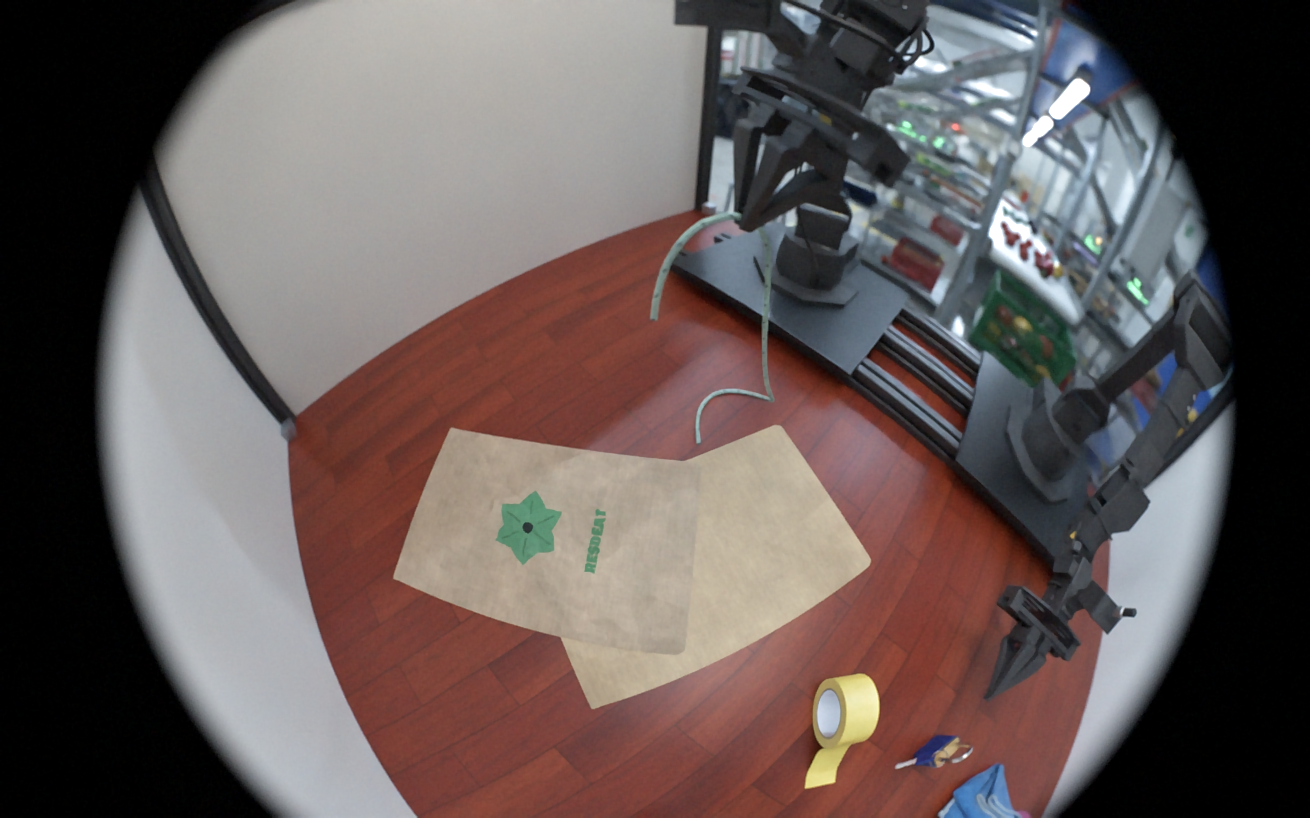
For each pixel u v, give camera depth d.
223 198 0.169
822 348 0.534
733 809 0.188
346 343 0.496
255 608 0.157
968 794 0.120
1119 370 0.210
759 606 0.342
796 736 0.242
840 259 0.585
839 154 0.176
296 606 0.232
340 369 0.508
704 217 0.934
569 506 0.410
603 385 0.532
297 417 0.456
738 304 0.645
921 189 1.786
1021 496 0.359
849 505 0.419
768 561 0.375
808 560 0.374
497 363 0.555
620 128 0.648
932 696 0.243
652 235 0.845
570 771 0.215
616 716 0.262
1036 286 0.870
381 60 0.246
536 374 0.542
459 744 0.212
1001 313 0.824
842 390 0.544
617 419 0.495
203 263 0.184
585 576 0.358
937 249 3.097
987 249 0.993
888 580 0.351
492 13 0.303
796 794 0.193
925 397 0.544
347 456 0.421
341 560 0.319
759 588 0.355
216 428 0.209
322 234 0.356
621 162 0.714
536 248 0.715
